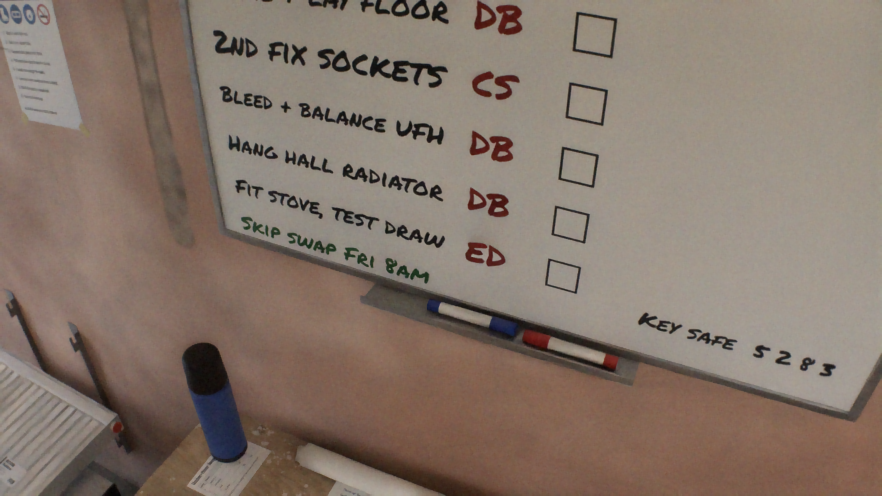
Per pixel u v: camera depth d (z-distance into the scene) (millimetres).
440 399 1124
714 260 757
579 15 673
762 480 920
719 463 938
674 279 794
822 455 849
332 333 1151
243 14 851
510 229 859
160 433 1733
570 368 876
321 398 1277
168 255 1246
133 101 1056
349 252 1006
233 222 1087
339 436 1326
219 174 1039
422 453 1235
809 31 578
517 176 813
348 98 855
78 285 1490
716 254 751
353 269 1018
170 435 1708
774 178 673
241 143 981
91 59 1047
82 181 1249
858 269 680
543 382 1000
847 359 743
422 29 758
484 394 1070
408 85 807
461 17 730
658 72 669
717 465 942
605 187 769
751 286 752
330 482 1236
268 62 877
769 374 805
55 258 1475
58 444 1558
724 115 662
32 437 1569
